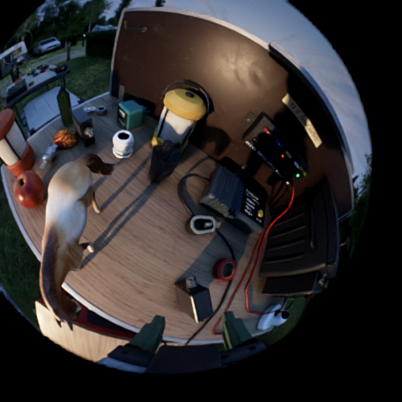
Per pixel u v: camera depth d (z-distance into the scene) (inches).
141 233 8.33
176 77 10.33
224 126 11.24
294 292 2.61
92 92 62.54
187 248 8.56
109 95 15.94
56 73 18.75
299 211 8.14
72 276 4.94
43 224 5.96
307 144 6.67
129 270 6.64
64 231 3.35
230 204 9.24
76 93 58.53
